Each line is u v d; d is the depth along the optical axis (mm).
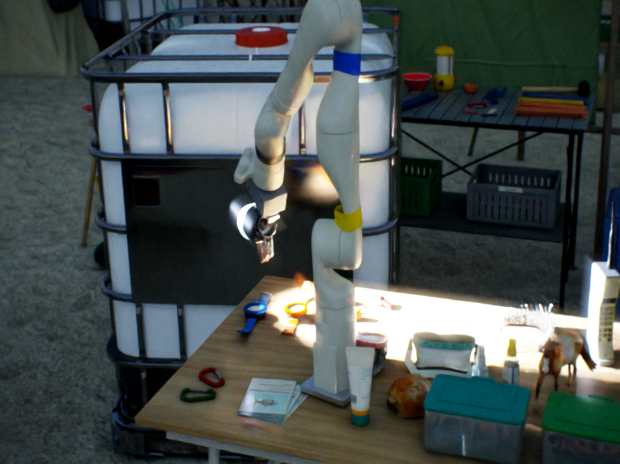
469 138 6787
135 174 2983
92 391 3730
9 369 3907
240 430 1985
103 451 3353
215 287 3069
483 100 4369
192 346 3181
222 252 3031
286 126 2096
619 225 4098
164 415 2045
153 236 3039
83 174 6262
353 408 1983
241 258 3030
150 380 3232
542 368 1995
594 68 4600
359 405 1974
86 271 4804
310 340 2339
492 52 4751
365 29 3634
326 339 2048
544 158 6313
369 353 1955
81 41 9289
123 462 3289
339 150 1912
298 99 2004
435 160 4635
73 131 7241
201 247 3033
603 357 2188
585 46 4585
